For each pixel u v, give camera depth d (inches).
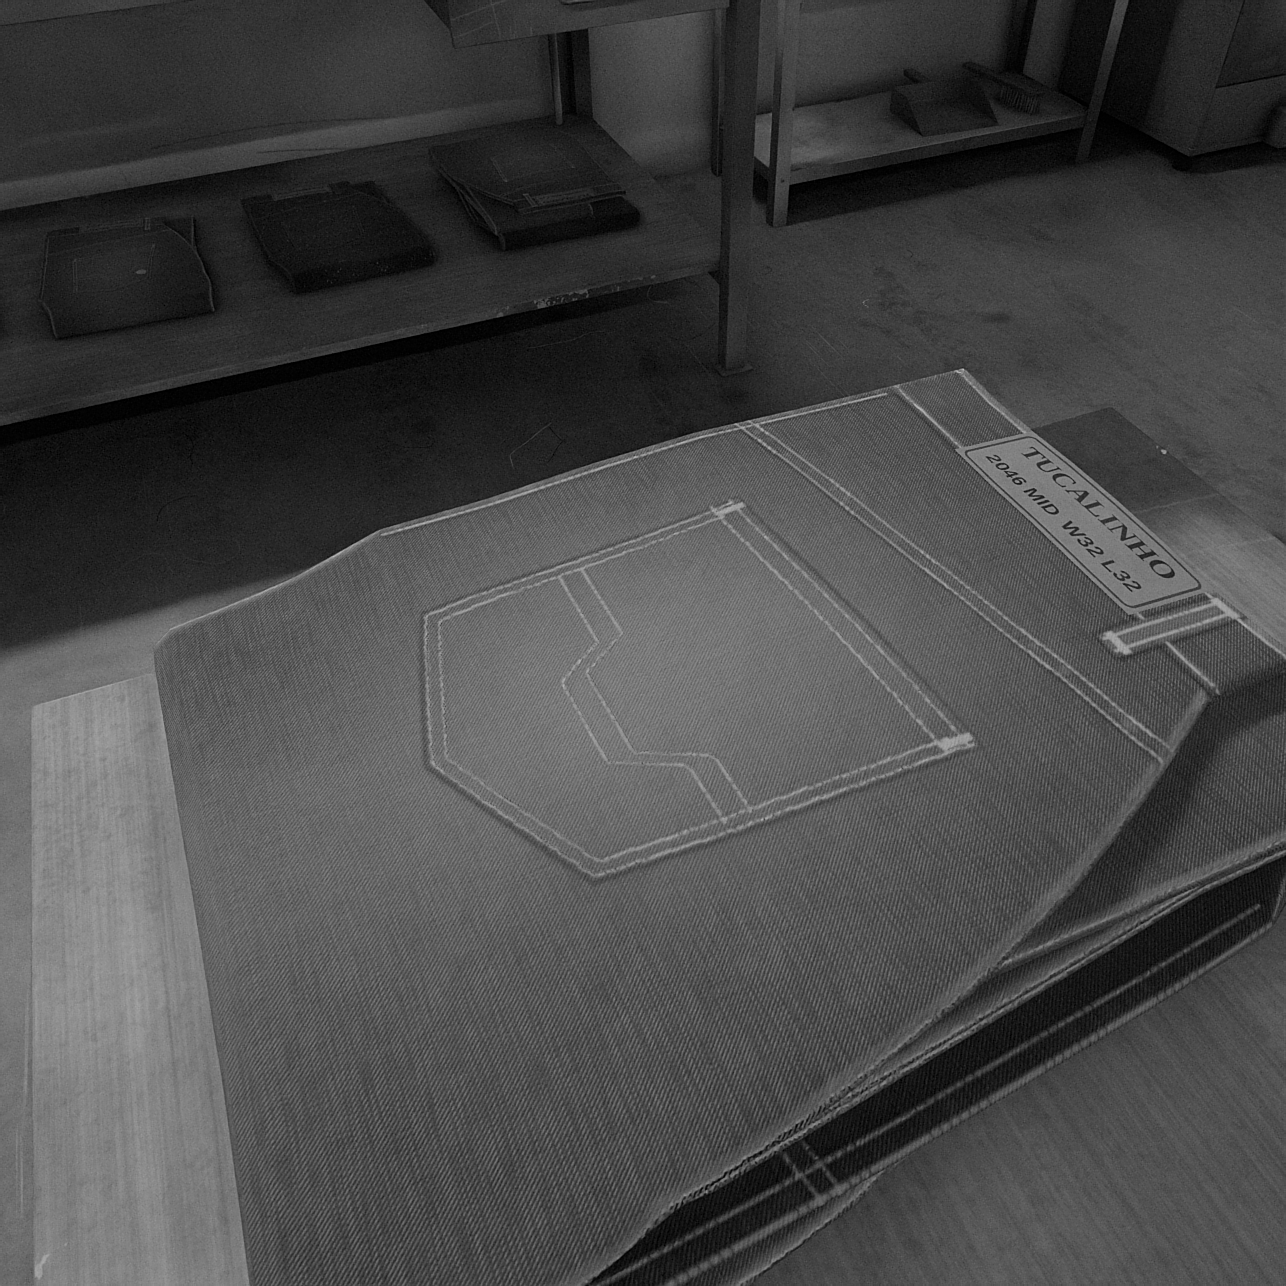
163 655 15.47
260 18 84.52
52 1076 14.80
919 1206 13.42
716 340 84.25
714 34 97.36
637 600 15.80
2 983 47.81
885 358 81.91
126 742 18.91
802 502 17.17
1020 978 12.43
